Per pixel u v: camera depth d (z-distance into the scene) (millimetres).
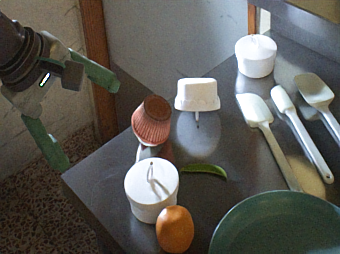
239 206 818
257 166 921
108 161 962
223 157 945
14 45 615
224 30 1579
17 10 1980
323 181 881
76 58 696
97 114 2303
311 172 900
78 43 2216
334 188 868
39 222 2051
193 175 917
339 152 931
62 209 2093
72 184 924
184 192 888
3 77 626
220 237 786
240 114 1035
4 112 2058
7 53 613
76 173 945
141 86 2093
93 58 2194
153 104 962
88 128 2369
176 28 1775
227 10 1539
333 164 910
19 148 2150
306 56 1172
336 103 1037
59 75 616
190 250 796
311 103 1015
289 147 951
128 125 2297
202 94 992
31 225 2043
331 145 947
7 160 2126
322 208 811
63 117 2264
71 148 2331
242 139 978
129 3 1968
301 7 1008
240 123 1014
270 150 949
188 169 921
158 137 957
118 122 2367
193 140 987
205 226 829
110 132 2373
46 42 654
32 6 2020
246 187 885
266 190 876
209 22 1624
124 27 2055
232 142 974
